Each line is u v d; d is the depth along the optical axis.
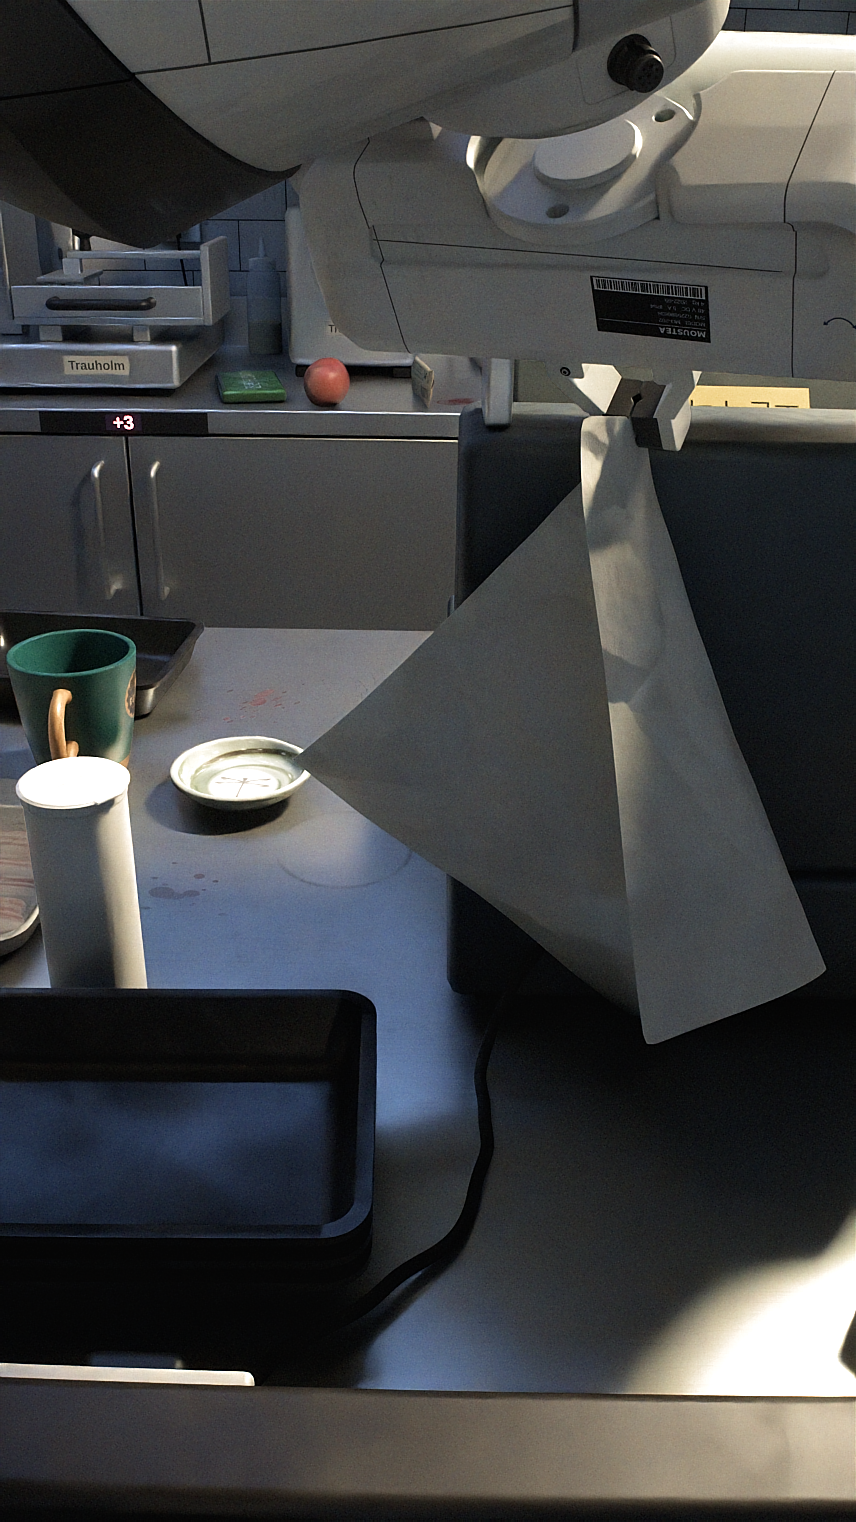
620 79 0.293
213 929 0.729
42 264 2.267
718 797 0.463
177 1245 0.453
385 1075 0.618
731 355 0.378
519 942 0.636
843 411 0.590
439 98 0.216
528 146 0.369
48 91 0.188
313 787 0.886
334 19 0.189
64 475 2.123
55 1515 0.323
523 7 0.196
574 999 0.674
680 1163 0.567
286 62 0.194
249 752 0.902
